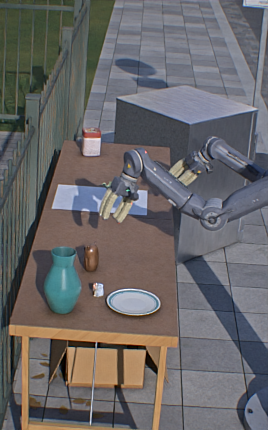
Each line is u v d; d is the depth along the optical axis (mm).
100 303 3135
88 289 3226
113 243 3605
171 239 3680
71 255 3024
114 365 3868
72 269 2997
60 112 5208
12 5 6746
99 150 4558
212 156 3659
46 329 2963
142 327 3001
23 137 3546
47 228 3696
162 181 3196
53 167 5116
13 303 3611
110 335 2966
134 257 3498
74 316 3037
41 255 3457
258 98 6269
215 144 3645
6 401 3521
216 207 3189
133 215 3885
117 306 3106
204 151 3676
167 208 3986
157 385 3235
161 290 3258
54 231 3673
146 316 3072
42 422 3350
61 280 2980
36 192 3970
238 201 3155
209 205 3194
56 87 4809
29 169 3839
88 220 3802
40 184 4453
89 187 4156
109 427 3354
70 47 5285
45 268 3356
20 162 3451
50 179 4912
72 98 6077
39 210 4398
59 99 5063
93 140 4522
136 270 3395
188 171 3713
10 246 3386
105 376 3871
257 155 6777
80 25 6173
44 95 4262
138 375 3880
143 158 3186
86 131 4522
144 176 3212
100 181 4239
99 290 3169
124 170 3215
